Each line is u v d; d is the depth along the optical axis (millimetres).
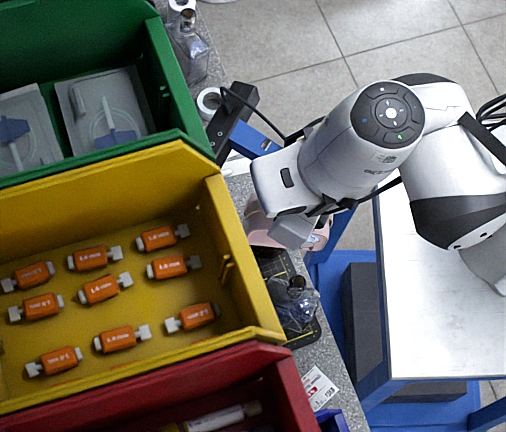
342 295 2051
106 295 695
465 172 882
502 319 1370
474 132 887
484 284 1394
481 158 893
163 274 702
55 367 668
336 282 2069
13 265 713
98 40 750
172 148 626
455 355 1345
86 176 617
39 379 675
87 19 717
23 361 681
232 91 1048
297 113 2497
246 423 667
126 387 556
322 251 2015
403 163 923
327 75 2551
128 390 555
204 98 1471
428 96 887
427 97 884
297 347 1313
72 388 554
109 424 652
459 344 1353
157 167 642
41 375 677
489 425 1852
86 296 694
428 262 1408
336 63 2568
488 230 887
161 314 701
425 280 1395
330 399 1285
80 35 734
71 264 706
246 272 656
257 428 652
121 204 682
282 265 1366
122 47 772
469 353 1347
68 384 555
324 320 1335
